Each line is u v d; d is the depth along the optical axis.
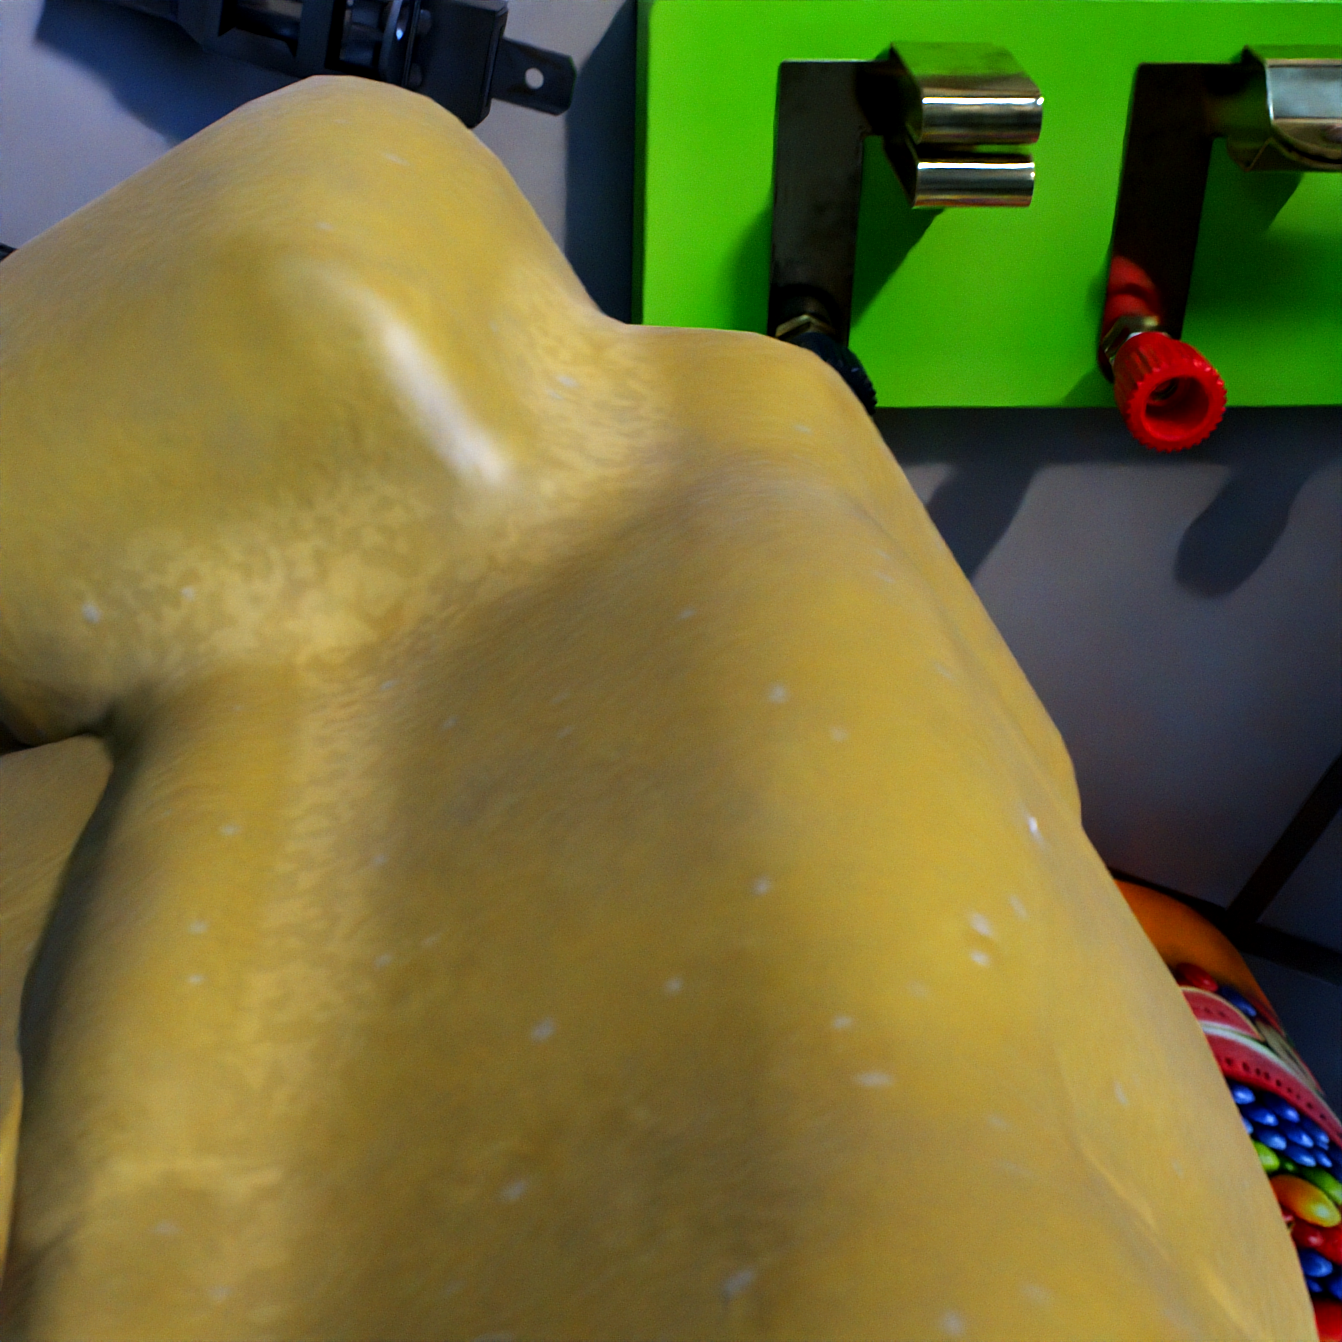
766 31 0.213
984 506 0.254
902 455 0.250
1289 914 0.290
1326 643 0.268
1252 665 0.269
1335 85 0.211
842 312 0.229
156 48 0.220
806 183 0.221
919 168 0.201
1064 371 0.235
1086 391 0.236
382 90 0.052
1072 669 0.267
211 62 0.222
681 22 0.212
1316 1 0.216
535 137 0.228
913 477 0.252
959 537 0.256
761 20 0.213
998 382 0.235
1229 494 0.256
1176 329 0.233
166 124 0.224
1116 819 0.279
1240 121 0.221
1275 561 0.261
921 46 0.212
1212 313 0.232
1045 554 0.258
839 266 0.226
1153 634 0.265
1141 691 0.269
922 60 0.207
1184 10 0.215
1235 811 0.280
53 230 0.051
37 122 0.223
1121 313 0.231
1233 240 0.228
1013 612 0.262
